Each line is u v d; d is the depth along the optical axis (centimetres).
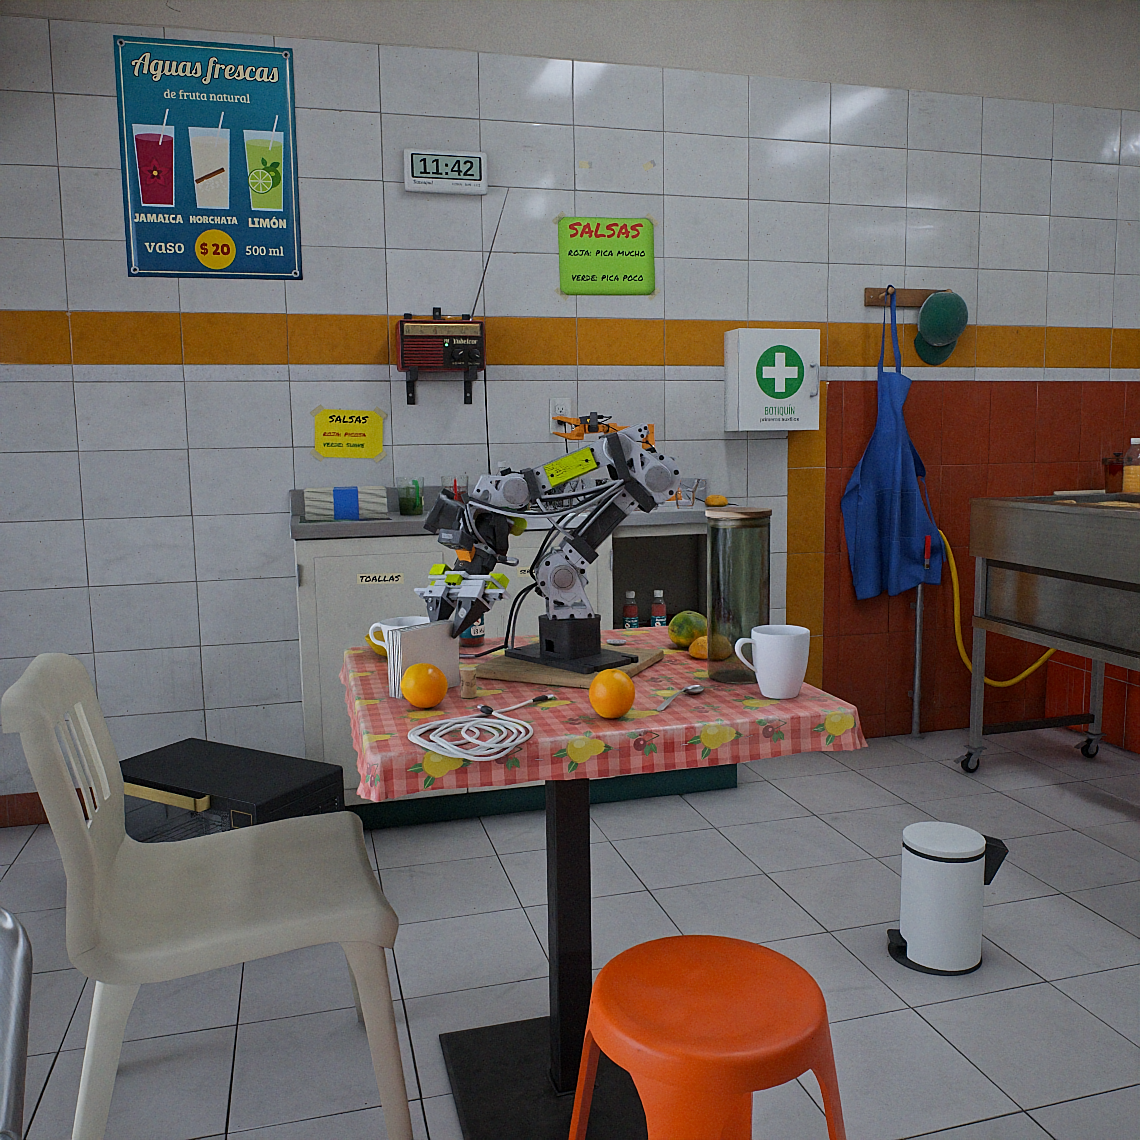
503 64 313.0
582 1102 134.8
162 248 293.3
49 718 134.2
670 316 336.8
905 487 359.6
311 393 309.4
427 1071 180.9
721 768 323.4
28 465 291.0
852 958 217.7
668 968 130.8
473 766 128.5
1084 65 368.2
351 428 313.5
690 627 183.5
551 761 131.1
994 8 355.9
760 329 332.5
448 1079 178.5
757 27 333.9
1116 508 273.6
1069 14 364.1
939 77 353.4
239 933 142.5
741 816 300.8
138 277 292.9
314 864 166.5
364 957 147.8
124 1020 137.3
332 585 277.3
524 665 166.9
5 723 132.1
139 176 289.5
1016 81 361.6
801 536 359.0
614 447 163.4
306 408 309.5
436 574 165.1
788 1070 112.9
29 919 241.3
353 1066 182.6
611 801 314.6
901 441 349.3
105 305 291.4
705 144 333.0
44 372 289.2
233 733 315.0
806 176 343.7
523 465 329.5
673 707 145.1
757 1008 121.2
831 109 343.3
